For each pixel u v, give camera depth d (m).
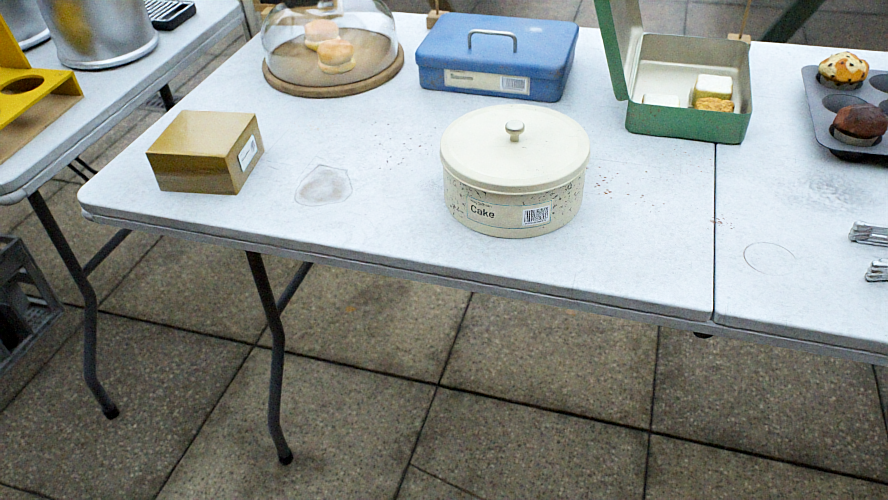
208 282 1.934
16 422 1.601
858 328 0.753
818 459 1.444
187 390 1.650
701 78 1.116
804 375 1.607
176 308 1.861
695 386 1.596
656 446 1.483
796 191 0.941
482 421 1.550
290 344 1.747
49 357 1.750
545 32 1.197
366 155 1.053
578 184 0.881
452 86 1.179
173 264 1.998
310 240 0.907
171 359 1.726
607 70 1.227
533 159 0.865
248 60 1.319
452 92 1.190
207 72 2.919
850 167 0.977
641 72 1.213
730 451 1.470
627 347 1.693
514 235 0.885
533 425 1.536
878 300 0.783
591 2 3.307
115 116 1.231
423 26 1.403
